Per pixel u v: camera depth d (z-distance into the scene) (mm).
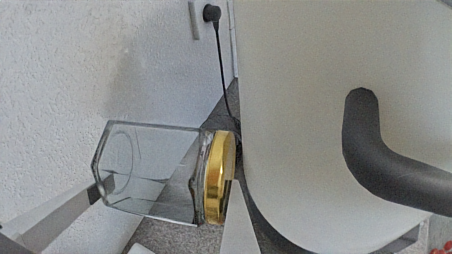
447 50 58
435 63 66
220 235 418
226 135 145
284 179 213
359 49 90
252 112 216
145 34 330
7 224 76
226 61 632
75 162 271
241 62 206
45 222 93
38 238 84
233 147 169
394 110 94
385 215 153
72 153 264
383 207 147
